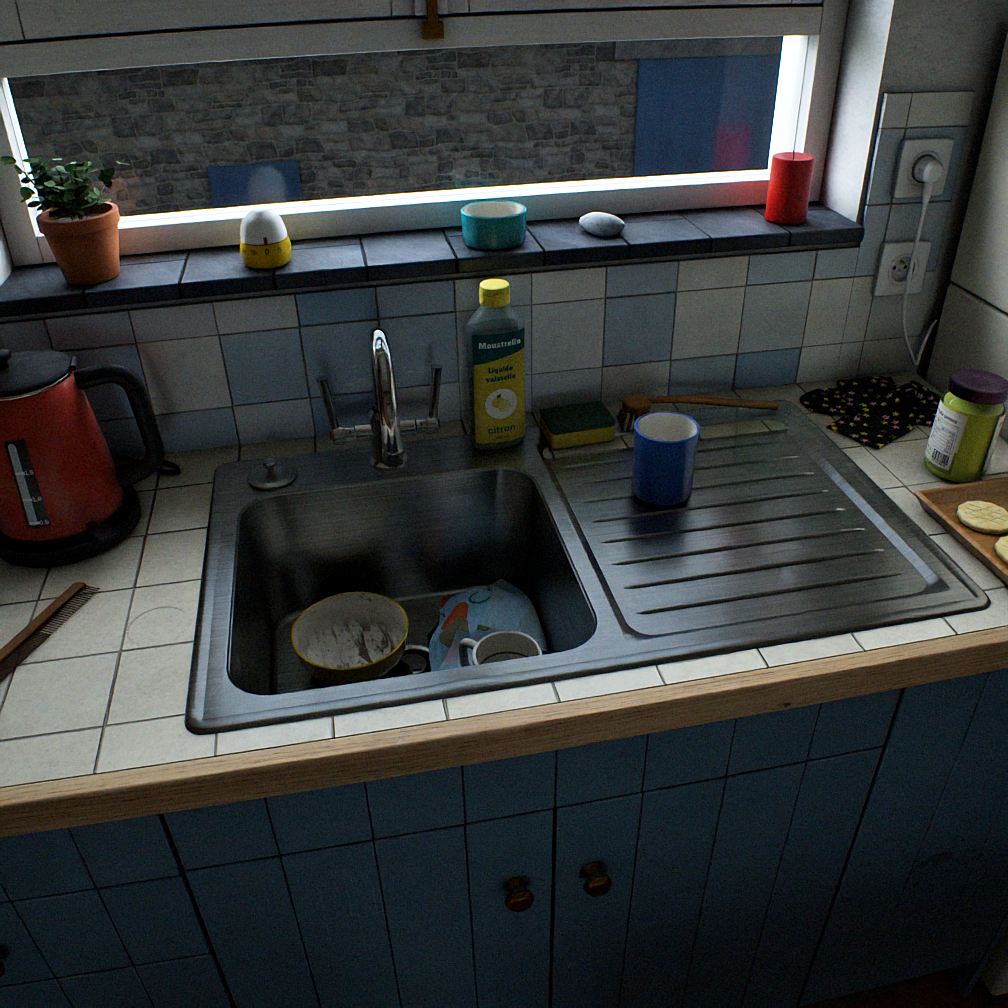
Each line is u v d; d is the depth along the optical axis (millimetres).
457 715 859
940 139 1251
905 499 1152
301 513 1211
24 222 1198
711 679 891
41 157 1115
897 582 1018
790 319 1373
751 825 1080
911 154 1254
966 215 1303
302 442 1308
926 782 1108
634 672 902
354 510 1224
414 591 1307
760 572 1039
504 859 1020
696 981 1266
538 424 1338
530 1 1175
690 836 1067
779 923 1223
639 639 940
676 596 1006
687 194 1361
